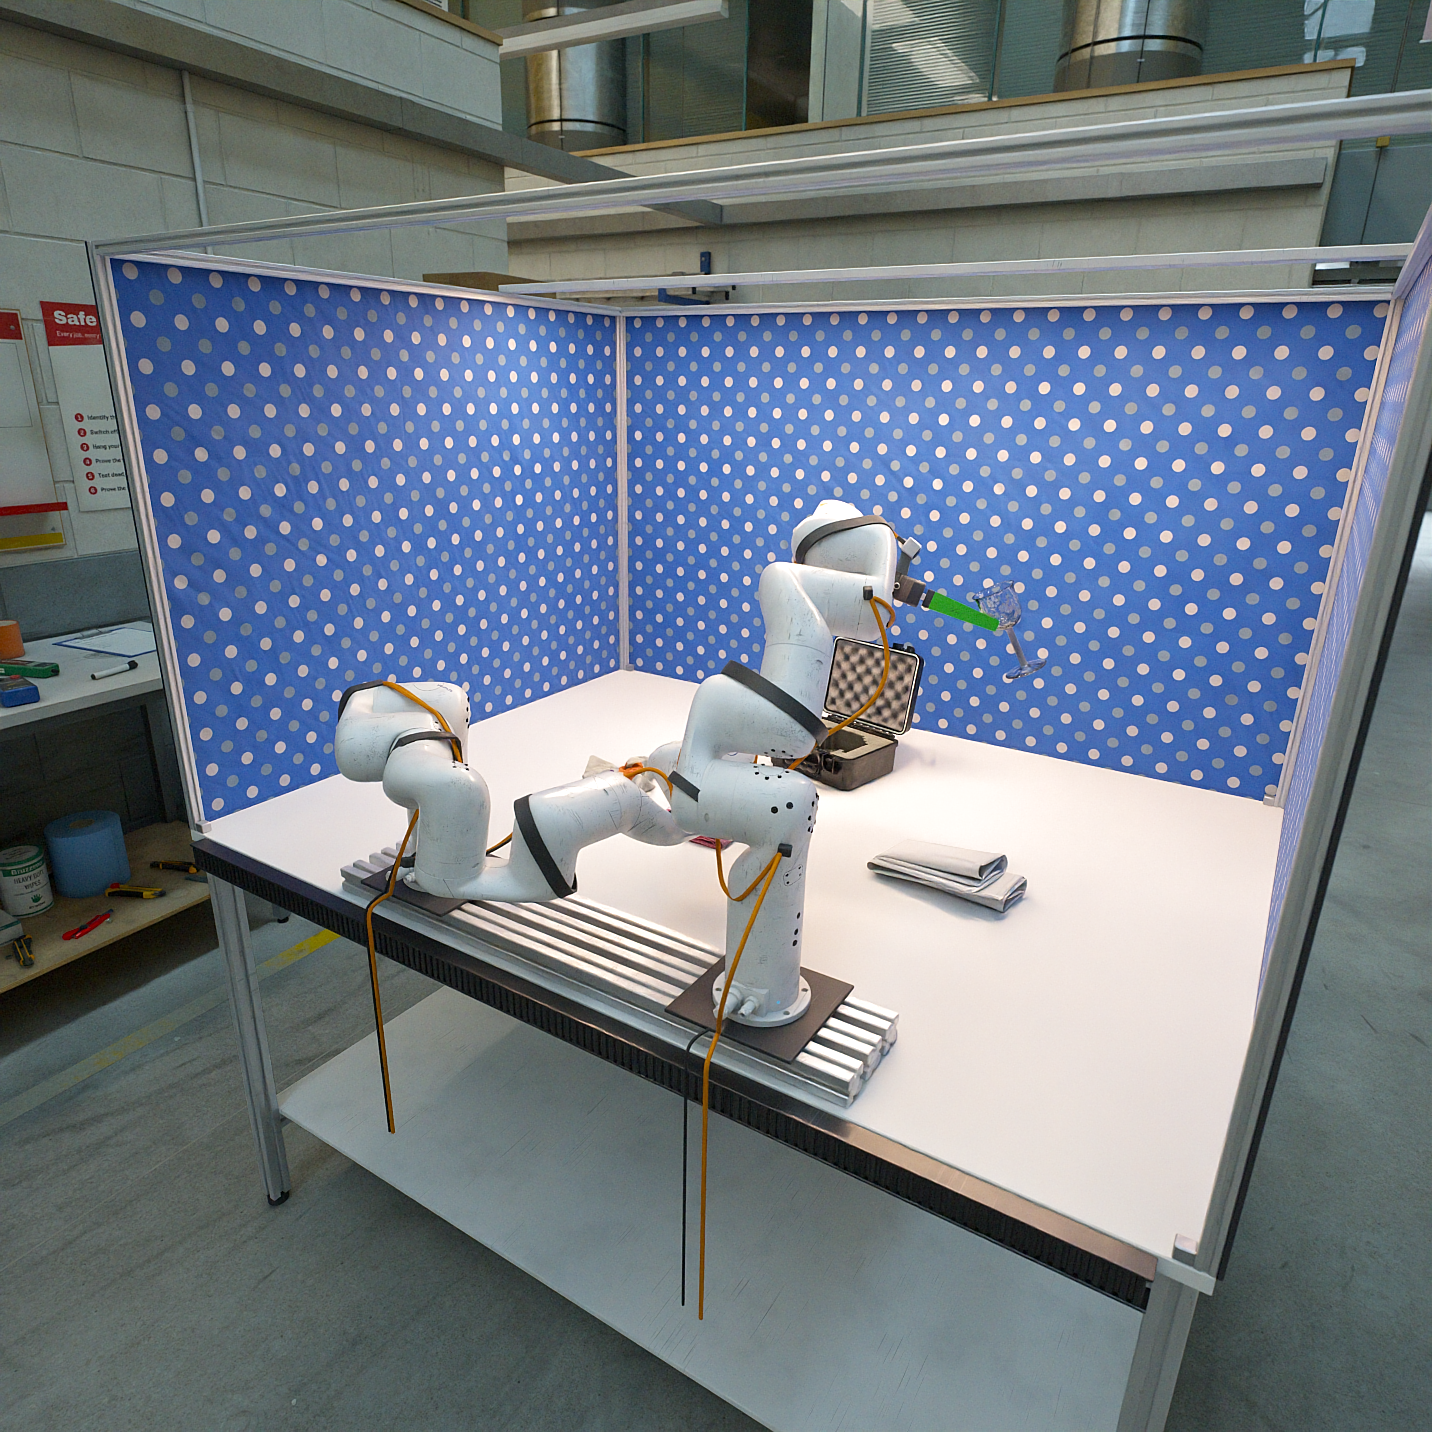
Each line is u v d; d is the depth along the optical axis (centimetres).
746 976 115.7
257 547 173.9
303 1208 200.5
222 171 308.1
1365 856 366.4
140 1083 234.8
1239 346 176.7
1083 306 188.8
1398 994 281.3
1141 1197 98.1
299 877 157.5
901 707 205.9
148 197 290.1
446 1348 172.1
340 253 350.0
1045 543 204.9
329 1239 193.4
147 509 154.4
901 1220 172.8
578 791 119.4
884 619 121.4
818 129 513.2
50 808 298.0
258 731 181.2
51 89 263.4
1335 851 74.0
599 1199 175.8
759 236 545.9
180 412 157.7
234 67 295.2
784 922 113.2
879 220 510.1
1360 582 108.9
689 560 255.2
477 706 229.8
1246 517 183.5
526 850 115.8
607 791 121.9
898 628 228.3
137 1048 246.9
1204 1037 122.9
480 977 132.8
